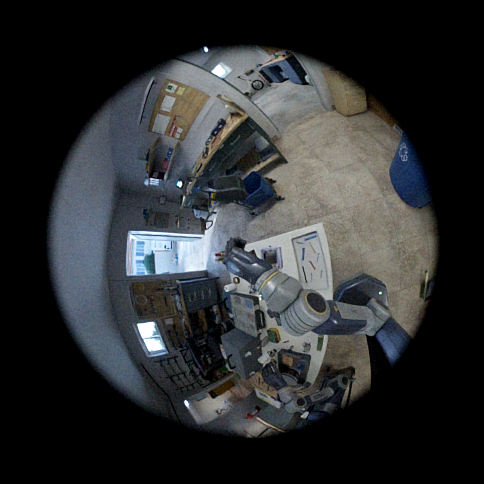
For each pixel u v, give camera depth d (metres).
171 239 2.725
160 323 1.382
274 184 1.238
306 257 0.350
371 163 0.320
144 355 0.709
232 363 0.384
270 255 0.477
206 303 1.775
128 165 0.821
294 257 0.391
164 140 0.800
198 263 3.156
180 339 1.420
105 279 0.761
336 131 0.476
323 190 0.792
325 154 0.689
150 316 1.284
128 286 1.099
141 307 1.220
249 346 0.393
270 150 1.001
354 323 0.075
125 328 0.750
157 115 0.381
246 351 0.371
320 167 0.771
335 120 0.404
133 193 1.485
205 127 0.837
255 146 1.231
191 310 1.522
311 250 0.337
